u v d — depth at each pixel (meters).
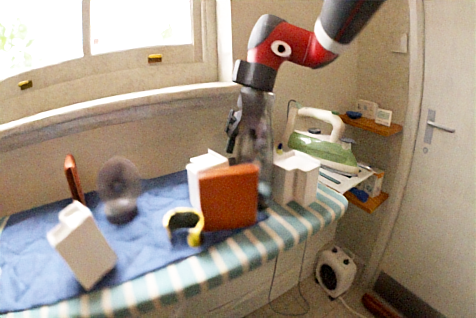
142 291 0.257
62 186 0.503
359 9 0.249
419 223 0.753
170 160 0.646
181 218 0.370
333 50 0.373
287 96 0.792
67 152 0.491
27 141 0.414
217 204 0.354
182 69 0.694
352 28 0.296
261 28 0.460
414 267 0.767
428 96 0.652
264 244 0.342
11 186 0.416
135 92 0.618
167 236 0.334
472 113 0.470
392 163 0.880
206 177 0.335
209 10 0.674
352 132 1.082
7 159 0.397
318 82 0.854
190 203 0.456
